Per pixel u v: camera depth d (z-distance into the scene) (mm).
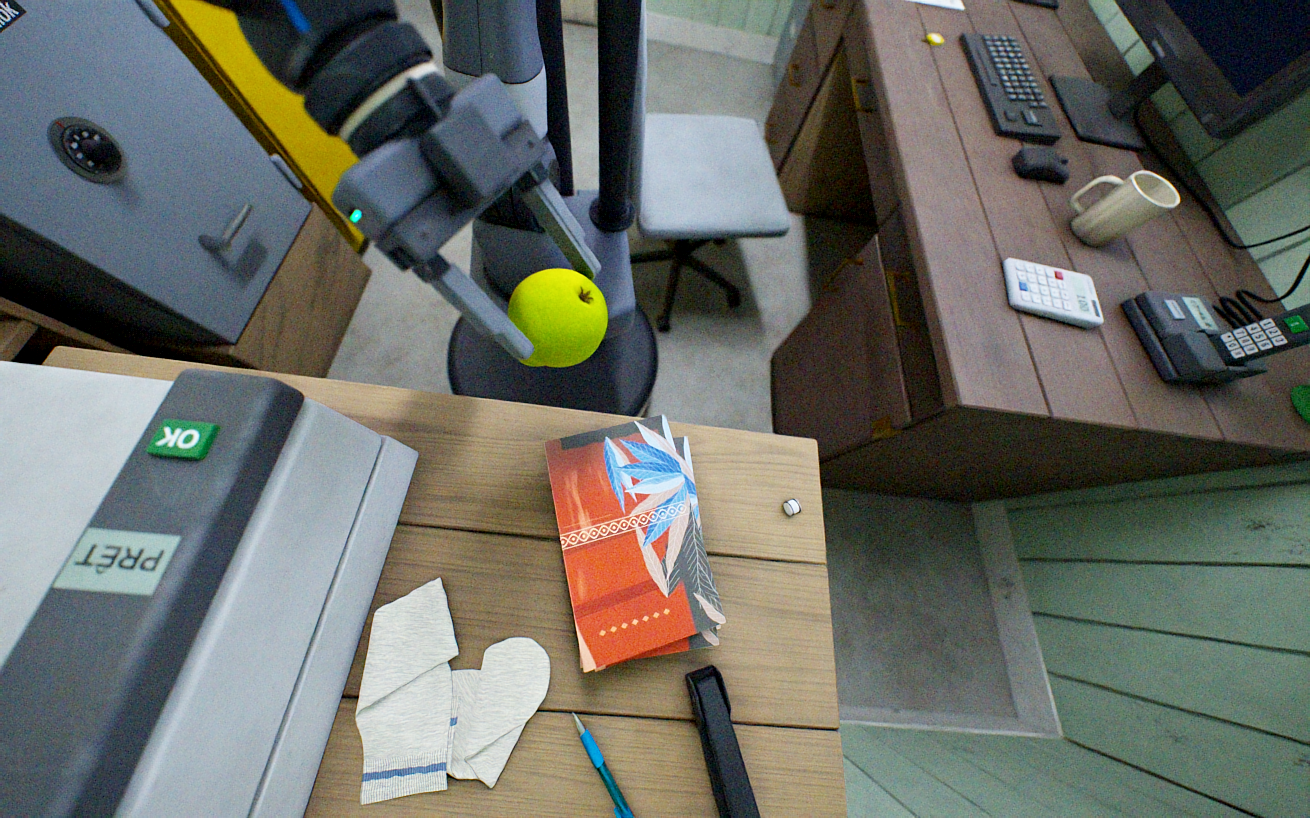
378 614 396
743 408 1337
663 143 1098
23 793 179
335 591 349
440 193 204
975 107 841
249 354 953
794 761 401
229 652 253
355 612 381
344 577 358
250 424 251
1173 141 884
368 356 1250
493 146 200
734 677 422
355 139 189
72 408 273
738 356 1412
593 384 1031
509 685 389
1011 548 1153
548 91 573
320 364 1180
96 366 464
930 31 942
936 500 1294
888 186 825
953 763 785
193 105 771
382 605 409
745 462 514
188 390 253
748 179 1095
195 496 231
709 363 1387
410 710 373
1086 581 972
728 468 508
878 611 1143
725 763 355
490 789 366
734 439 524
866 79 961
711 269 1419
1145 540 875
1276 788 675
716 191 1065
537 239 554
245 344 940
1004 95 843
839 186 1578
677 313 1450
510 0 361
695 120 1152
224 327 882
